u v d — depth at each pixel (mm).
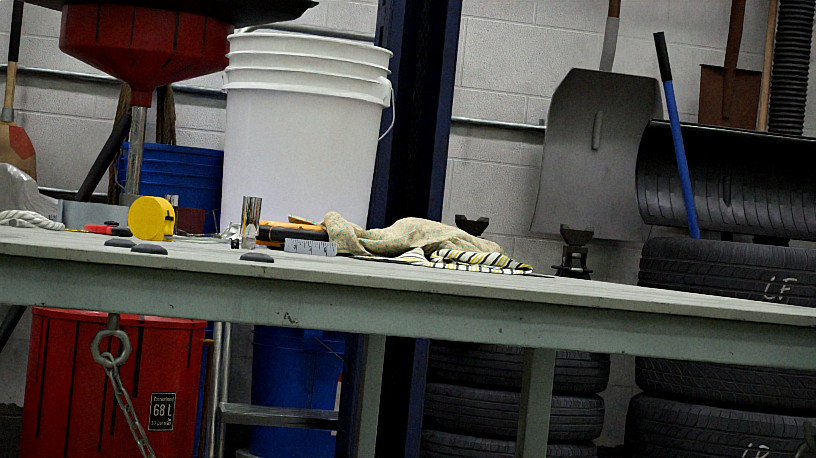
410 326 1532
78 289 1460
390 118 4139
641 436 4685
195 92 4877
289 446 4534
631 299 1560
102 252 1442
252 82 3182
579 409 4568
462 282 1572
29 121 4765
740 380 4533
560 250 5154
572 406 4550
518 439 2602
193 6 3822
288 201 3159
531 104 5124
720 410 4544
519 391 4538
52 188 4766
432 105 4288
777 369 4520
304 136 3156
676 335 1596
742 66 5290
